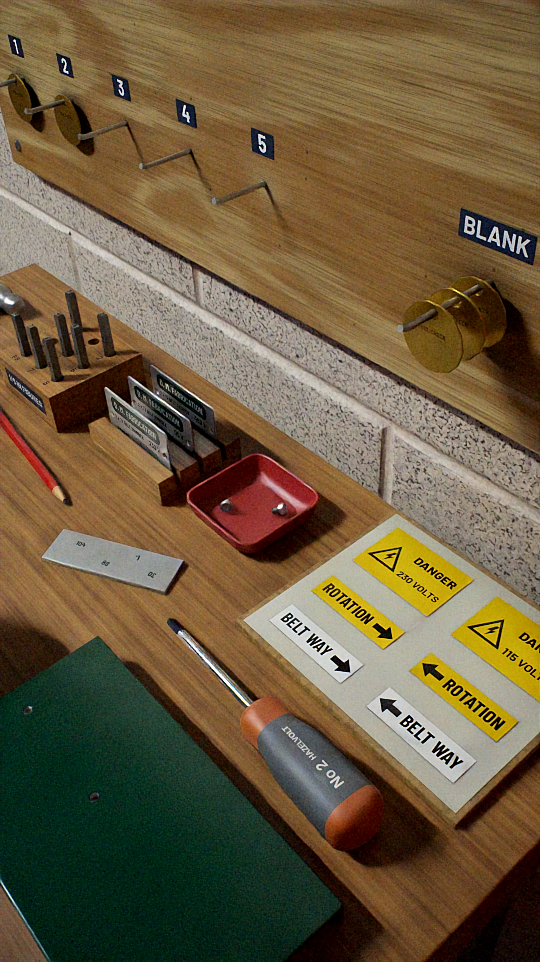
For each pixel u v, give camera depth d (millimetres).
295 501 596
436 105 402
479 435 507
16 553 577
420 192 435
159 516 597
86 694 468
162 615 531
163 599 541
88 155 680
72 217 791
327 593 529
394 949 384
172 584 550
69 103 650
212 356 710
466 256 431
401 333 495
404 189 442
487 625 505
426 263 454
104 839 407
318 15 432
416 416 544
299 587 534
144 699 463
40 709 462
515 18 352
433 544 556
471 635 500
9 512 607
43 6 628
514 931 776
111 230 744
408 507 597
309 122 473
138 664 505
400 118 423
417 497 583
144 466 603
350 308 520
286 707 479
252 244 567
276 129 496
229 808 415
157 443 596
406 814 430
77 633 524
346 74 436
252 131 513
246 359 671
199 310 697
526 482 495
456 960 692
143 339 765
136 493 615
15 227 907
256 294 590
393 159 438
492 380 457
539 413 443
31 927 379
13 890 391
